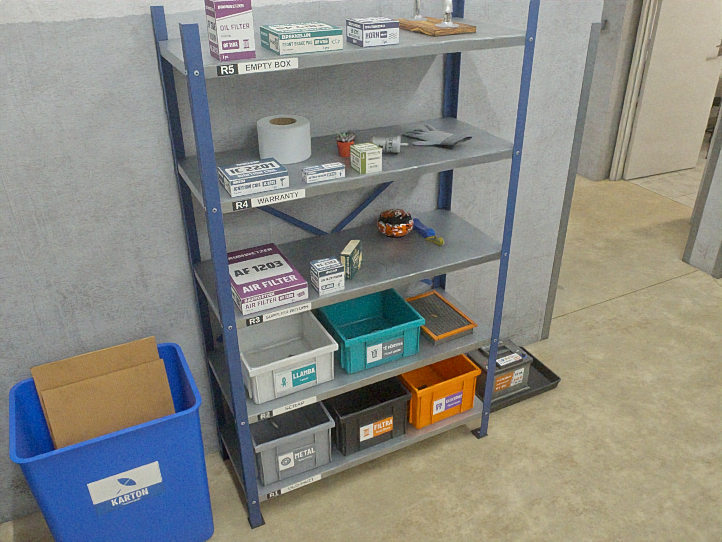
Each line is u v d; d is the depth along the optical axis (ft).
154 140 6.014
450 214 7.779
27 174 5.633
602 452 8.040
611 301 11.230
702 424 8.464
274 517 7.199
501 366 8.619
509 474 7.737
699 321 10.647
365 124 6.980
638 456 7.972
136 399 6.772
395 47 5.260
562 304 11.155
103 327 6.629
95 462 5.729
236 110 6.249
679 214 14.531
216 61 4.723
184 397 6.995
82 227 6.067
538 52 7.619
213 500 7.416
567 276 12.029
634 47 14.943
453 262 6.689
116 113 5.750
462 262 6.728
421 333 7.563
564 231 9.270
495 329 7.452
